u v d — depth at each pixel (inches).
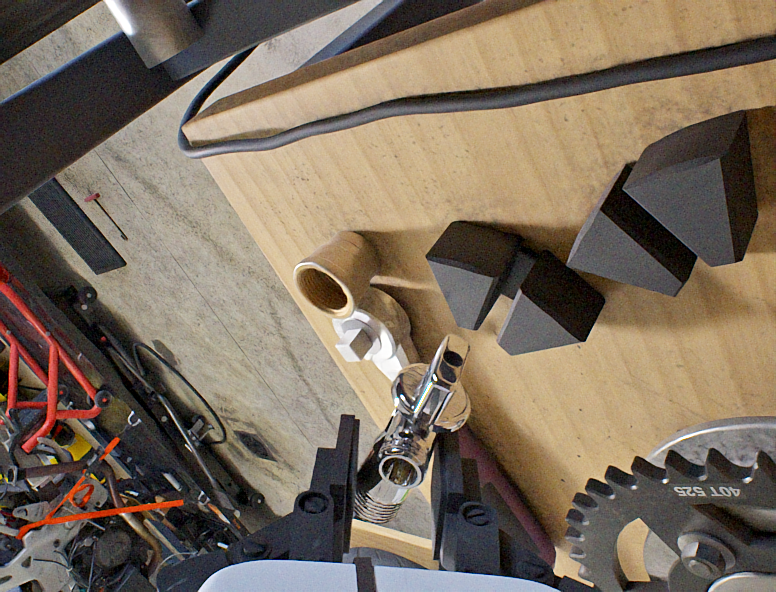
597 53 10.06
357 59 13.00
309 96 13.63
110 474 126.31
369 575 7.03
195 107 17.79
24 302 114.22
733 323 11.85
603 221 10.36
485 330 15.43
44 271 127.07
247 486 145.76
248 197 16.89
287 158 15.19
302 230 16.60
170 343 117.91
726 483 9.96
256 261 86.66
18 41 11.43
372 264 15.49
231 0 12.92
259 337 99.42
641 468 10.87
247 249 85.95
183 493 135.38
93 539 123.94
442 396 8.64
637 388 14.09
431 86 11.96
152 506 127.26
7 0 10.28
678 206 9.55
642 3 9.30
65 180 99.54
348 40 17.59
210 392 122.72
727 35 9.01
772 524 10.47
